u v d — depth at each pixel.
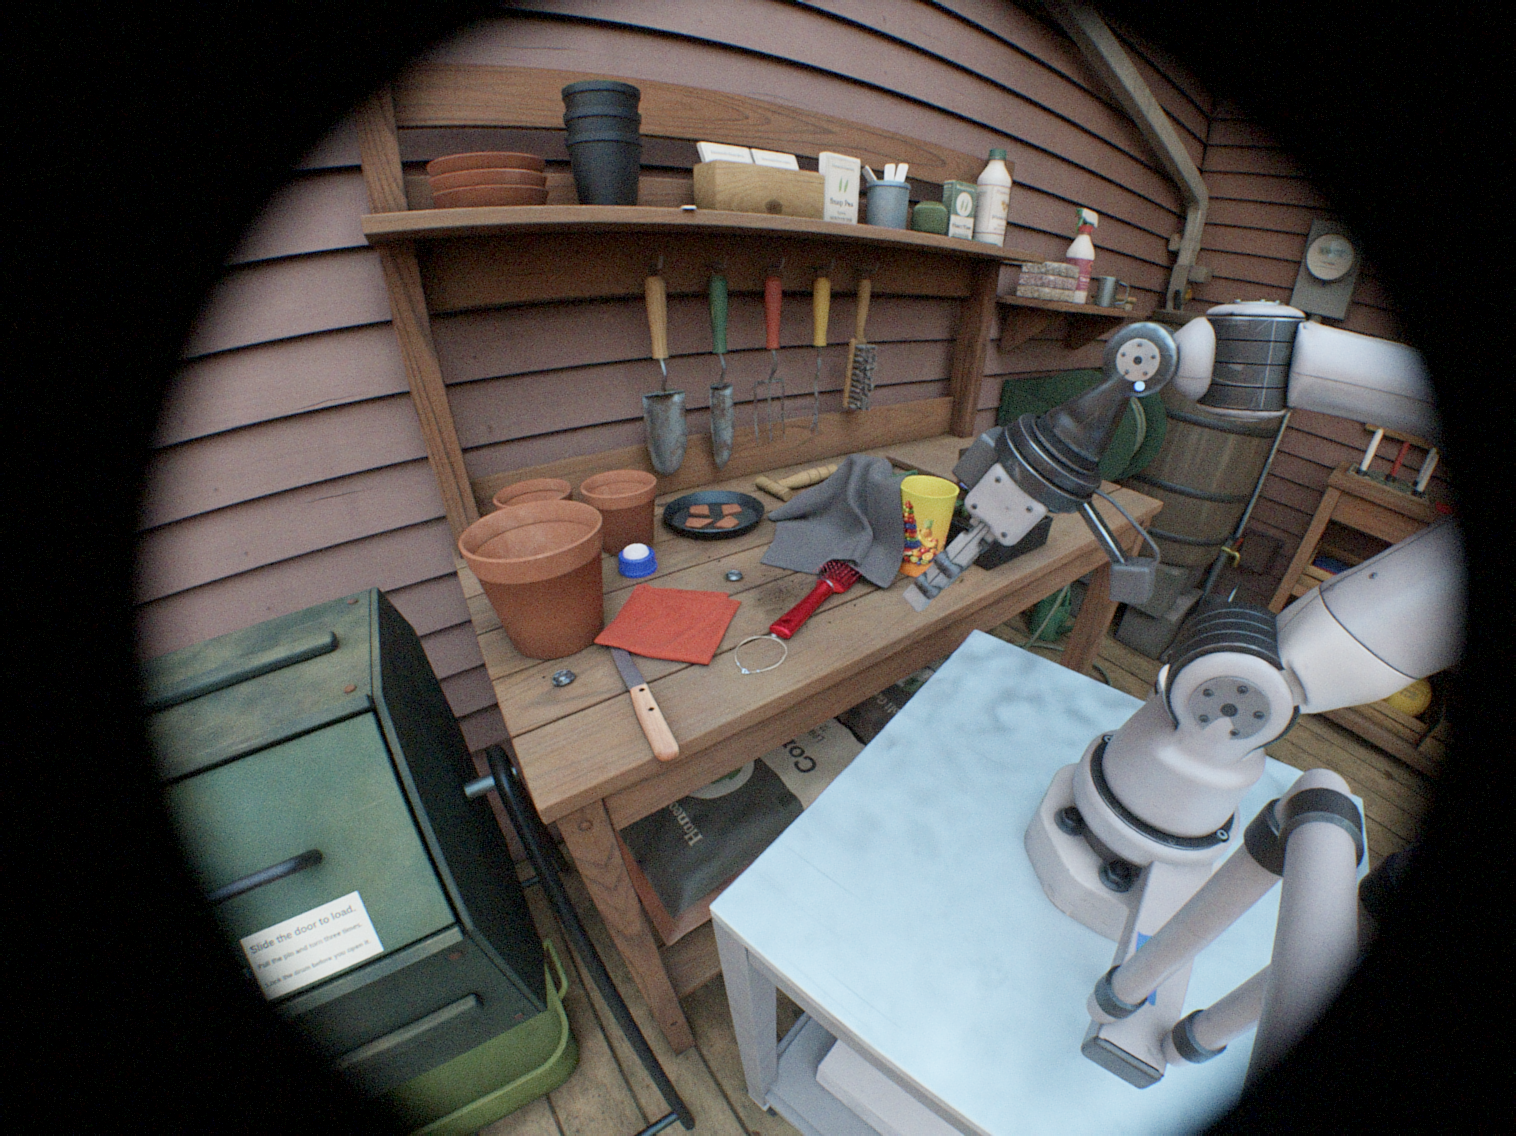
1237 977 0.315
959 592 0.719
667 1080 0.756
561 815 0.432
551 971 1.027
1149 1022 0.232
